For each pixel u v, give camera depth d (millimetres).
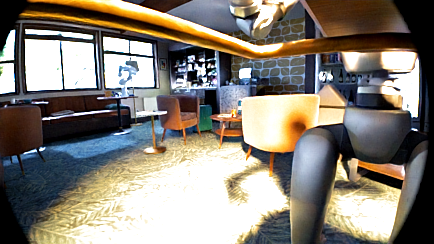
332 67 3399
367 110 345
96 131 3803
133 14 89
